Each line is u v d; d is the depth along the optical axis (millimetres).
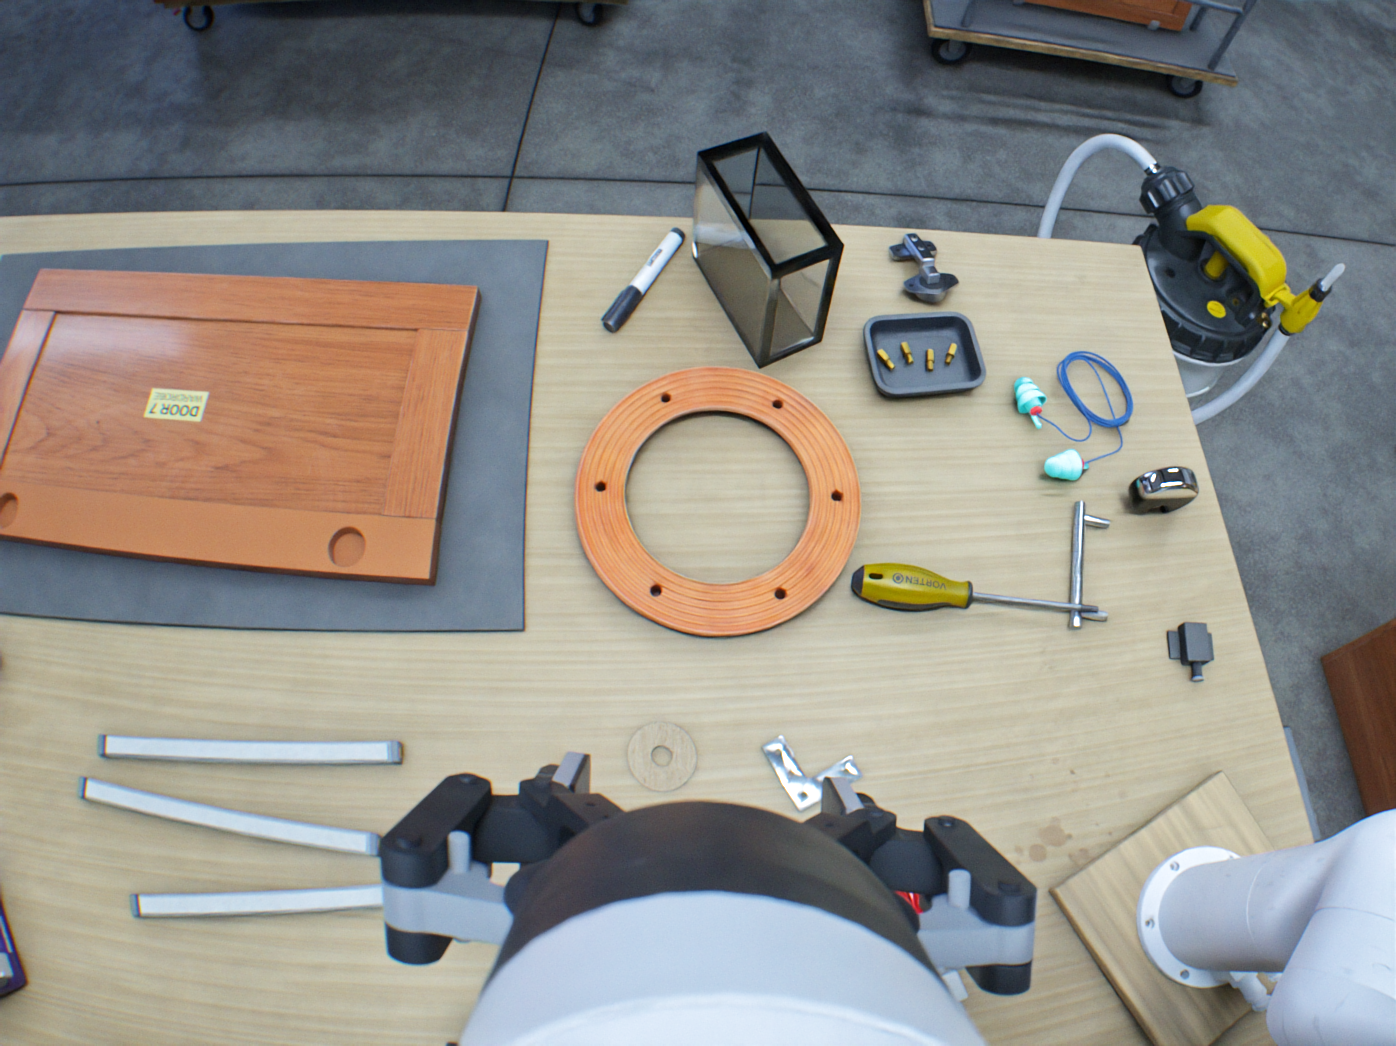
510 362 719
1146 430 961
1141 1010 613
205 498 512
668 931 80
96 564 440
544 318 760
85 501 444
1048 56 2748
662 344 798
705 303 840
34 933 268
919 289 923
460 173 1736
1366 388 2458
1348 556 2110
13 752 326
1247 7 2524
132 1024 285
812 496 758
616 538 668
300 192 1529
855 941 93
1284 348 2417
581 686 610
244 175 1478
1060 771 725
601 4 2074
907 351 886
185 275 581
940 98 2453
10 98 1191
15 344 452
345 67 1736
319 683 510
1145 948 640
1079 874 664
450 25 1937
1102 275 1061
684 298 833
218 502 517
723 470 758
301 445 577
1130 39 2645
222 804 420
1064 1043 591
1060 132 2560
